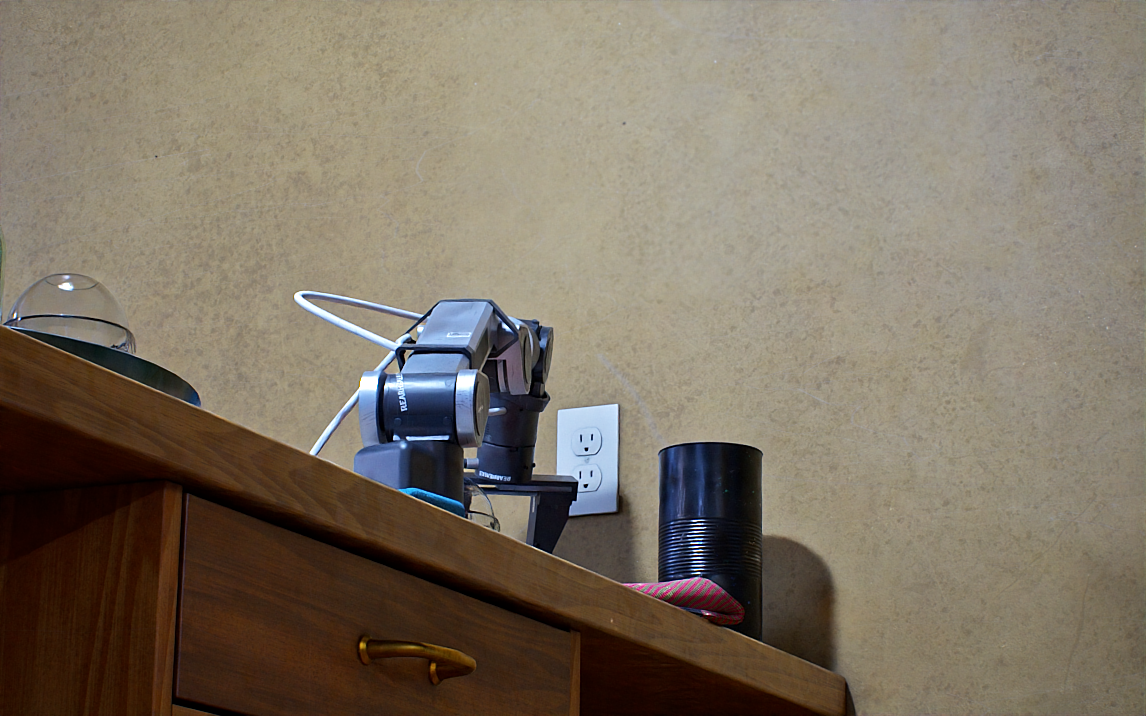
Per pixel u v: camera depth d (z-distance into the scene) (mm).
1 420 1543
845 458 2740
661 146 2915
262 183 3128
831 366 2770
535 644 2112
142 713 1646
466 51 3051
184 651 1676
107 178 3226
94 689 1665
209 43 3208
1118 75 2712
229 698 1716
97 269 3200
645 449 2838
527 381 2455
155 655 1652
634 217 2909
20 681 1690
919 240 2761
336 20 3137
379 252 3037
